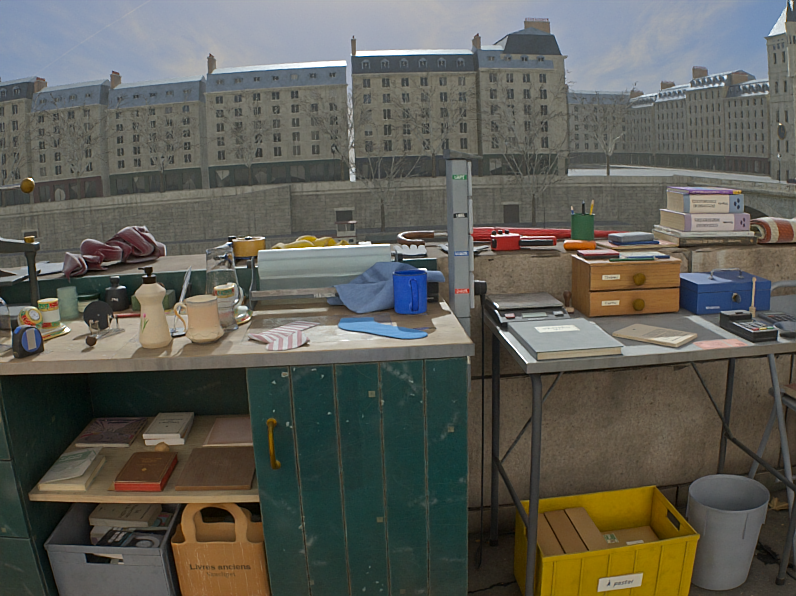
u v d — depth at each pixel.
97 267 2.114
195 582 1.667
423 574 1.617
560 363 1.568
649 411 2.273
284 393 1.507
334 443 1.537
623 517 2.024
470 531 2.295
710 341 1.655
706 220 2.228
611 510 2.016
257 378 1.497
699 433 2.304
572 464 2.287
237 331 1.677
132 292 2.028
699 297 1.917
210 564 1.661
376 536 1.588
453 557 1.613
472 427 2.235
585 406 2.249
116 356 1.483
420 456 1.556
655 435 2.291
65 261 2.071
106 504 1.975
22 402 1.590
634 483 2.321
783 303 2.142
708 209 2.249
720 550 1.792
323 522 1.572
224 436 1.944
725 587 1.816
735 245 2.235
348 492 1.562
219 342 1.580
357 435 1.537
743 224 2.243
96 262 2.113
